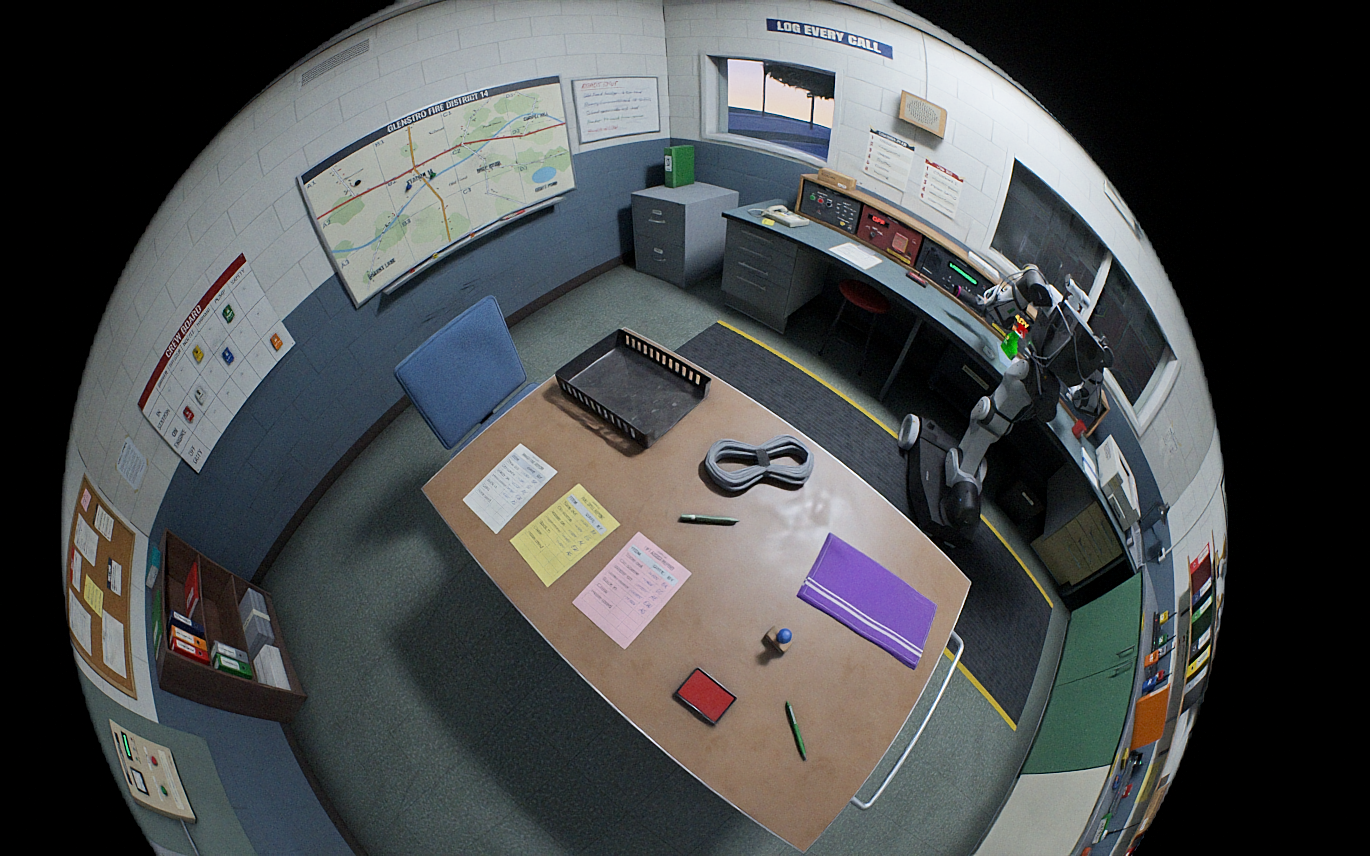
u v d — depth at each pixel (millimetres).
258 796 672
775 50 613
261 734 1010
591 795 1274
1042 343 656
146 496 538
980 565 1538
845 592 809
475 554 888
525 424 1035
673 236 2083
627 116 1433
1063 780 567
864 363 1985
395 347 1762
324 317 1243
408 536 1749
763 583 832
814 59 556
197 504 986
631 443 990
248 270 628
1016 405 1003
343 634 1547
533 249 1991
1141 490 666
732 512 902
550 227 1936
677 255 2211
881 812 1128
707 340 2183
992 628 1395
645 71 1088
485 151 1163
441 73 482
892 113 664
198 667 642
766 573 841
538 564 870
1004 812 853
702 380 1016
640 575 851
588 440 1000
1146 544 655
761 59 764
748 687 746
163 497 693
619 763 1328
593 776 1307
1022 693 1212
